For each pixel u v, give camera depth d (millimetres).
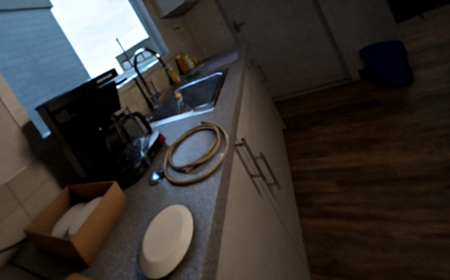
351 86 1745
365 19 1618
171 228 323
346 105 1569
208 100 1195
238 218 462
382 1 1541
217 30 2159
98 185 501
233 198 480
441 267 672
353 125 1366
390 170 1009
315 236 919
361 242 825
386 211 873
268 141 987
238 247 416
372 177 1021
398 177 968
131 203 463
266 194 674
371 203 926
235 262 388
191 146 557
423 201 843
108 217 418
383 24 1583
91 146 637
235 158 581
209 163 452
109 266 339
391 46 1555
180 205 369
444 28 1826
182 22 2157
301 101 1913
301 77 2034
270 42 2047
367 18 1611
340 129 1390
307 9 1823
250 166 654
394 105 1346
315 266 829
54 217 525
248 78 1193
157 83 1321
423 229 771
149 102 1179
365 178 1033
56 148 685
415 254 725
